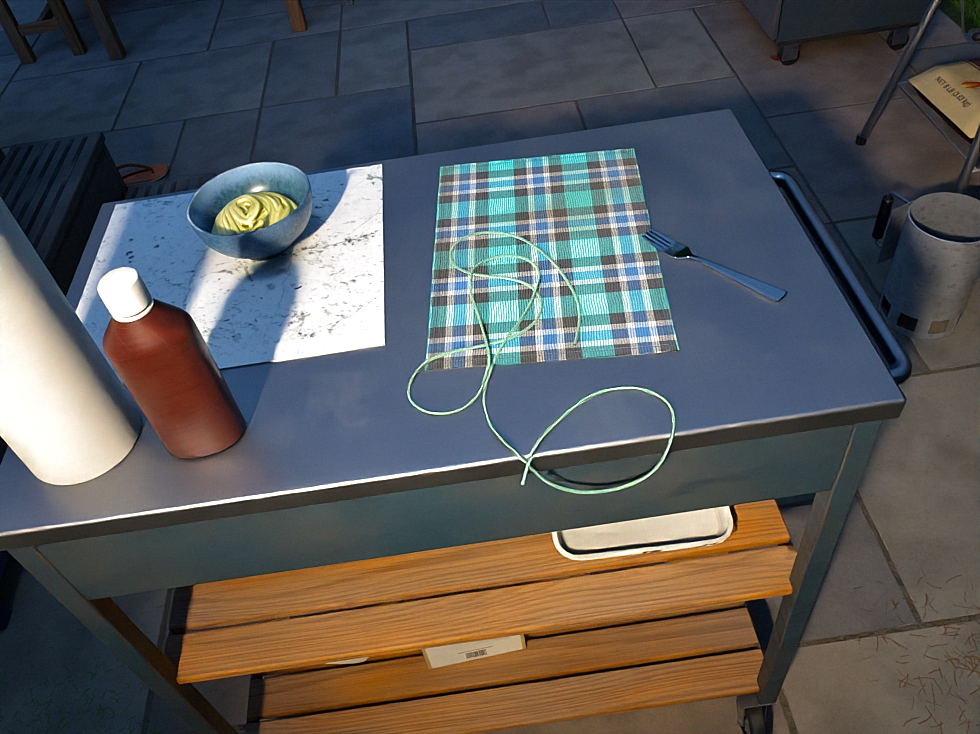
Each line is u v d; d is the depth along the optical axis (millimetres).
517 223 1010
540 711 1323
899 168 2474
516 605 1095
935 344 1981
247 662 1079
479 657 1391
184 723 1537
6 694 1613
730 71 2971
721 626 1389
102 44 3739
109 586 871
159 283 1004
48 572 840
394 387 846
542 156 1110
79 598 882
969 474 1726
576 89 2997
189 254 1038
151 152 3011
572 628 1417
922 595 1556
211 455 809
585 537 1152
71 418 751
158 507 772
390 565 1157
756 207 986
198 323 944
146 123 3171
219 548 841
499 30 3396
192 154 2970
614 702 1321
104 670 1627
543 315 893
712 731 1429
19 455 779
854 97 2769
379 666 1404
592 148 1111
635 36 3234
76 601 886
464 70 3188
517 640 1370
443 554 1160
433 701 1353
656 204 1011
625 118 2827
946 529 1645
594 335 864
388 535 856
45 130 3220
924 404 1863
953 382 1897
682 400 794
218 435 793
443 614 1097
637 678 1343
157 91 3350
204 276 1003
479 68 3186
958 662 1461
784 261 915
